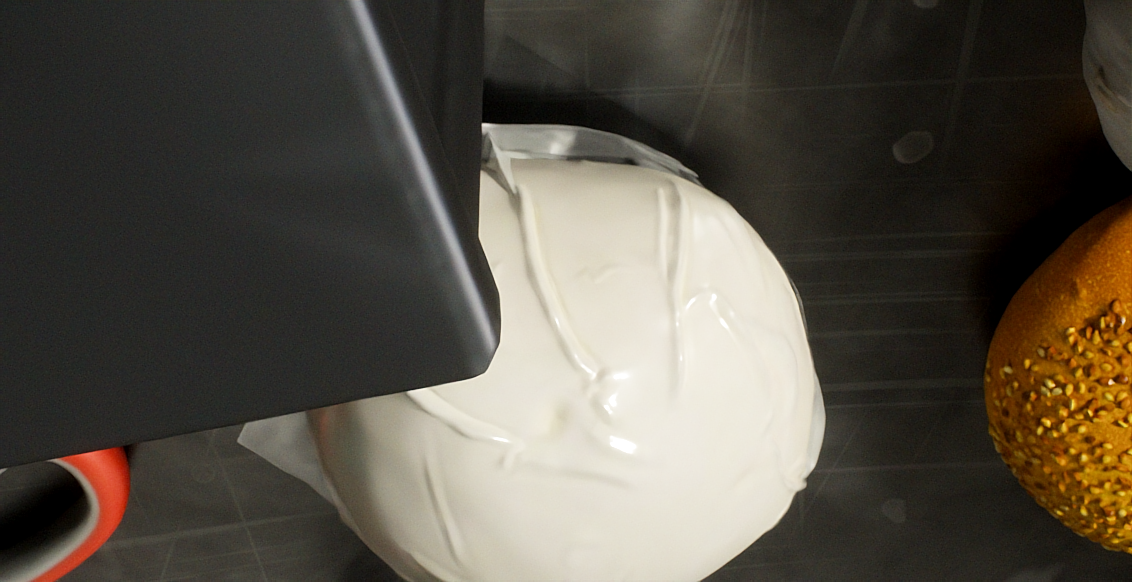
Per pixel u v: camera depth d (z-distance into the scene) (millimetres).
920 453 423
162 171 227
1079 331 372
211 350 242
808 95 369
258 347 242
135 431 250
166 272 235
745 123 372
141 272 235
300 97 221
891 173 380
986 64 366
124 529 431
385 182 228
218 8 214
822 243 389
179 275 235
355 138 224
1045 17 360
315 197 229
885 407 415
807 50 363
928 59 365
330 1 214
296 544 434
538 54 362
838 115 372
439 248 234
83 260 234
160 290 237
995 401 390
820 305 398
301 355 243
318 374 245
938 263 393
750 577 444
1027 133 375
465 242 240
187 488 424
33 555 421
